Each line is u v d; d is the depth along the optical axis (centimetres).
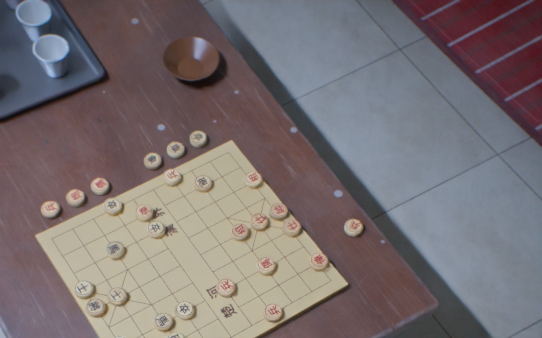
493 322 162.4
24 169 122.7
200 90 130.9
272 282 112.6
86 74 131.5
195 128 127.2
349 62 195.5
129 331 108.5
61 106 128.7
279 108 129.4
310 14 202.7
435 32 199.5
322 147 183.3
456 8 203.1
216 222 117.3
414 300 112.9
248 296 111.4
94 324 108.9
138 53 134.4
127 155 124.4
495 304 164.4
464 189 178.0
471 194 177.4
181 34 136.5
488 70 193.8
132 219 117.3
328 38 199.0
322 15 202.6
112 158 124.1
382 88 191.7
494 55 196.0
